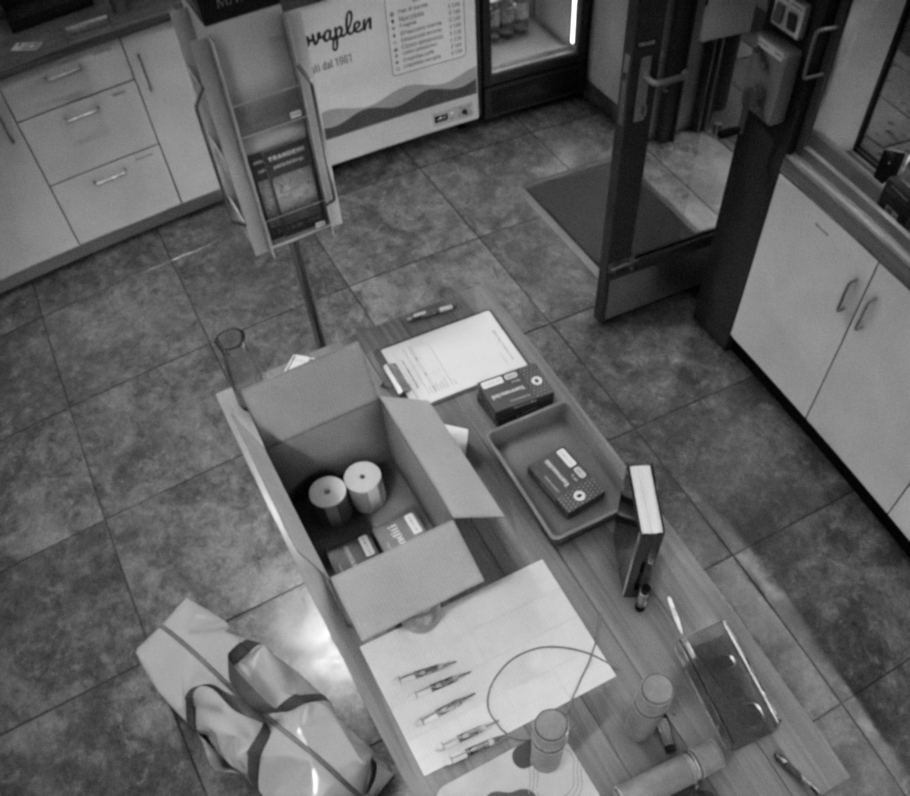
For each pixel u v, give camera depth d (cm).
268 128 164.0
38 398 298.6
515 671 155.6
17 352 309.9
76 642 253.4
